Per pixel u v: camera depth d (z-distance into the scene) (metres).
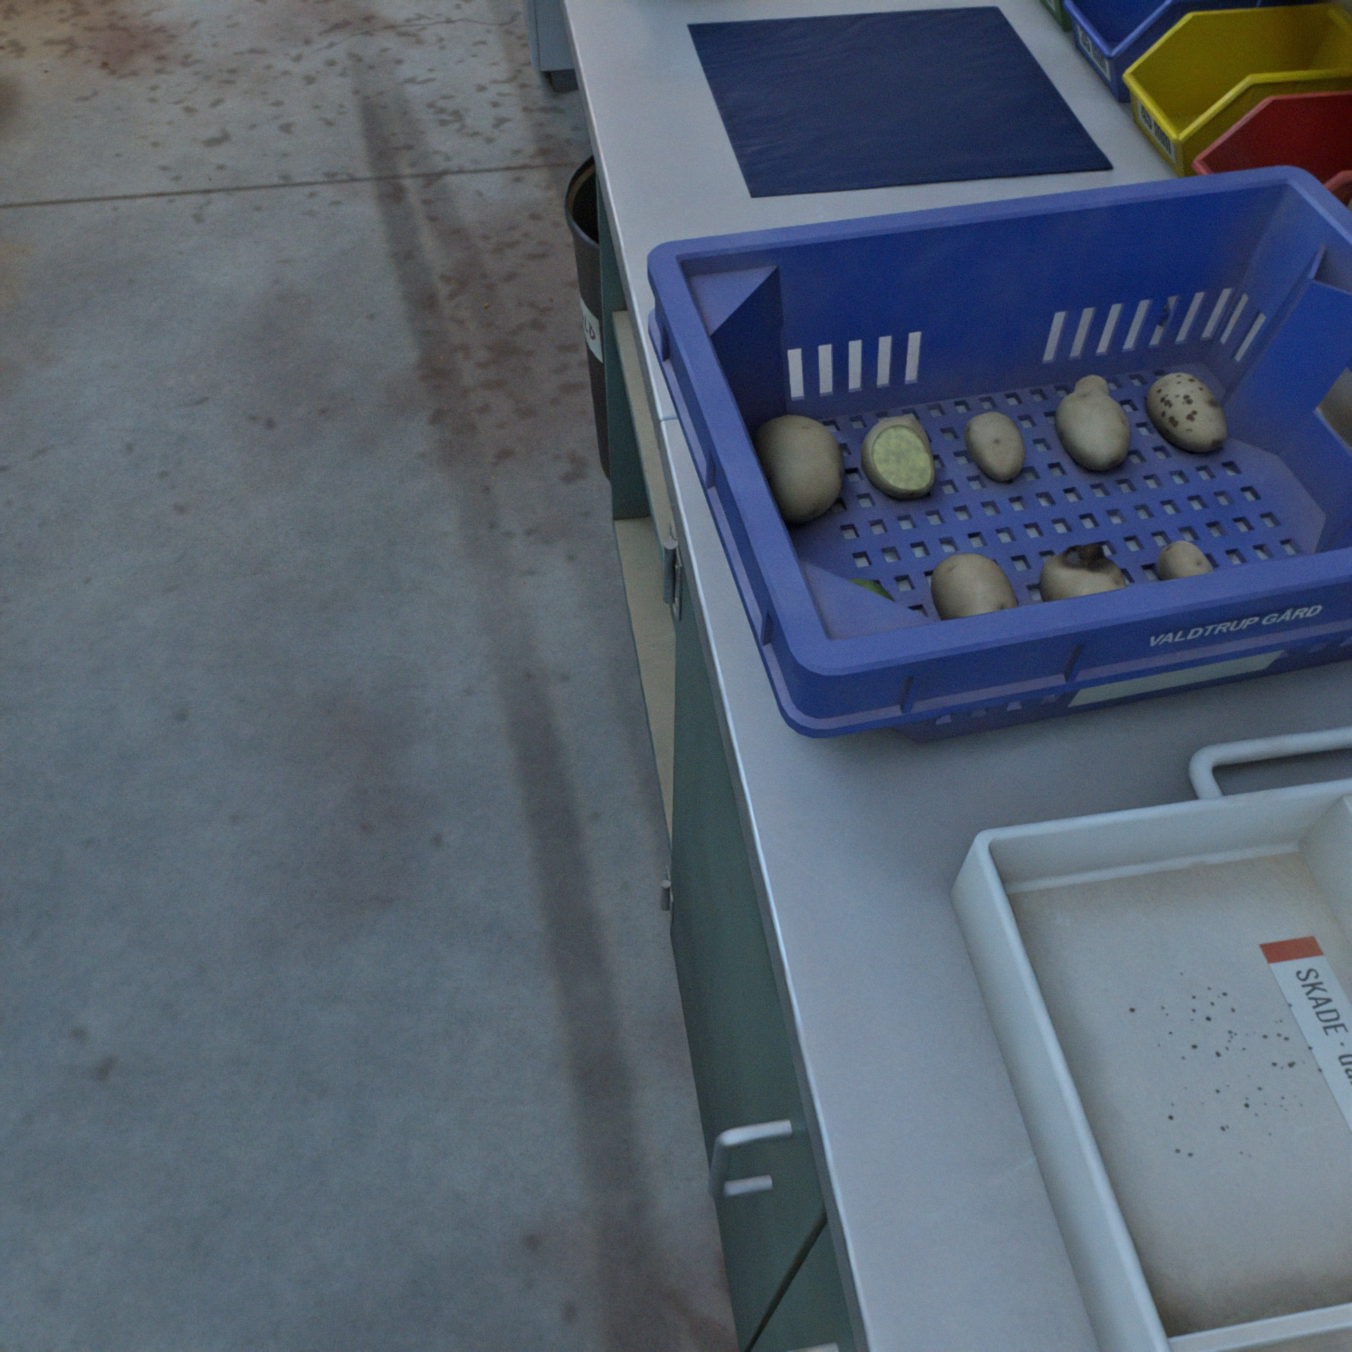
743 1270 0.952
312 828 1.541
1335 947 0.495
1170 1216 0.429
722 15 1.036
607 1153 1.296
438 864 1.511
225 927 1.454
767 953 0.615
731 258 0.611
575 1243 1.239
